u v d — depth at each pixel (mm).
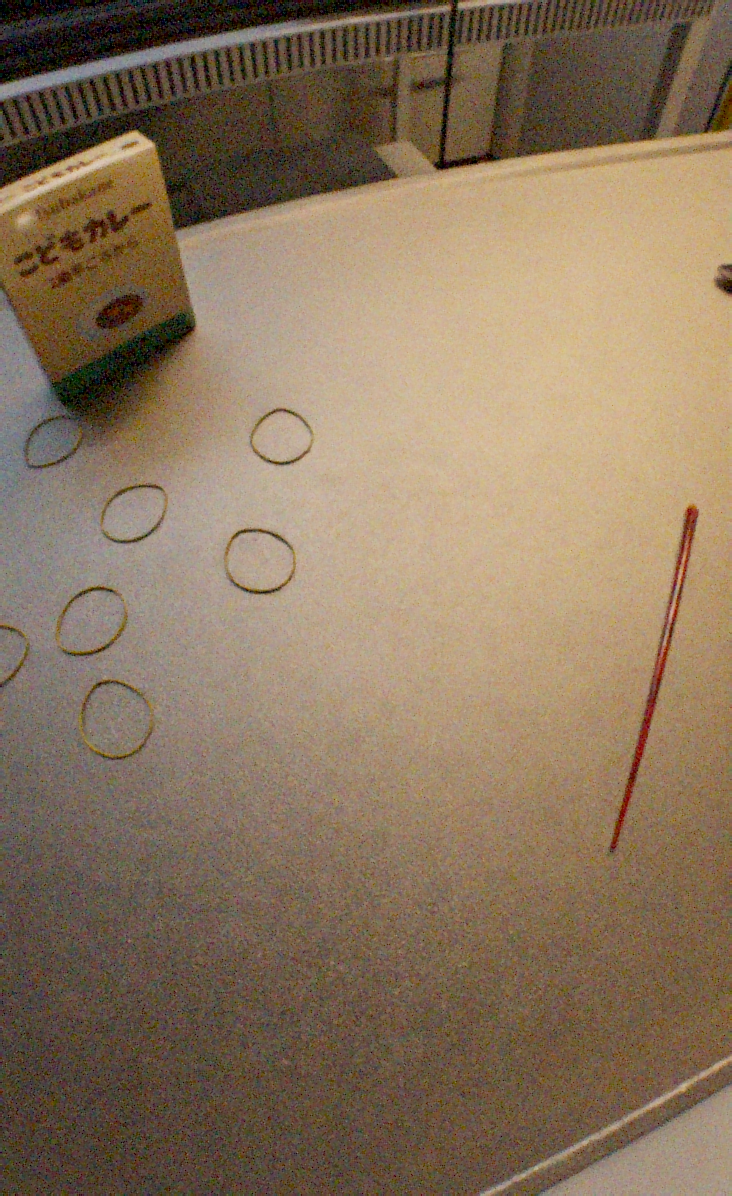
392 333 479
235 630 375
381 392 453
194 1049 282
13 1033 282
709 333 488
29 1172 256
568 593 386
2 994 289
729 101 1105
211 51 592
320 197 552
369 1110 271
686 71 842
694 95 1128
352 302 494
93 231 374
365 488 417
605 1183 205
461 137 1894
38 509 412
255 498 414
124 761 342
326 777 340
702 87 1109
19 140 589
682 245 540
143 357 470
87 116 603
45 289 381
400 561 395
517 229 541
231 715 354
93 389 457
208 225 535
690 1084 233
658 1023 285
